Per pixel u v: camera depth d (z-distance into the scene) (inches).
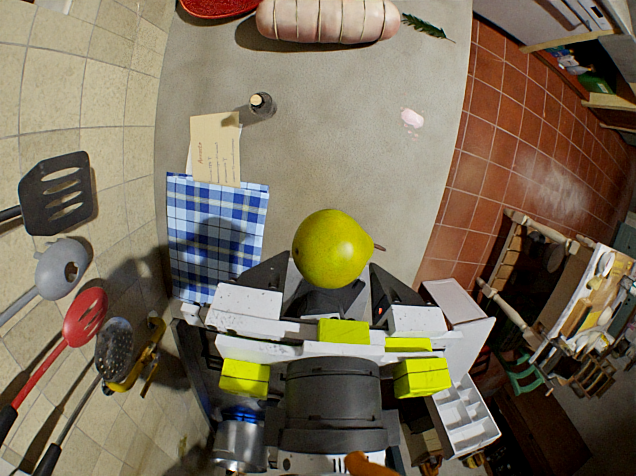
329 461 2.88
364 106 15.28
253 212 17.77
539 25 23.80
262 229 18.35
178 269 19.57
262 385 4.78
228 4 11.06
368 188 17.72
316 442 3.12
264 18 10.15
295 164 16.79
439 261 62.25
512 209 56.84
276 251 19.47
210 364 27.77
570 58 29.04
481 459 57.26
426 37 12.93
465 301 54.28
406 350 5.40
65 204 5.84
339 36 11.47
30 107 4.03
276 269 6.85
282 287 6.07
